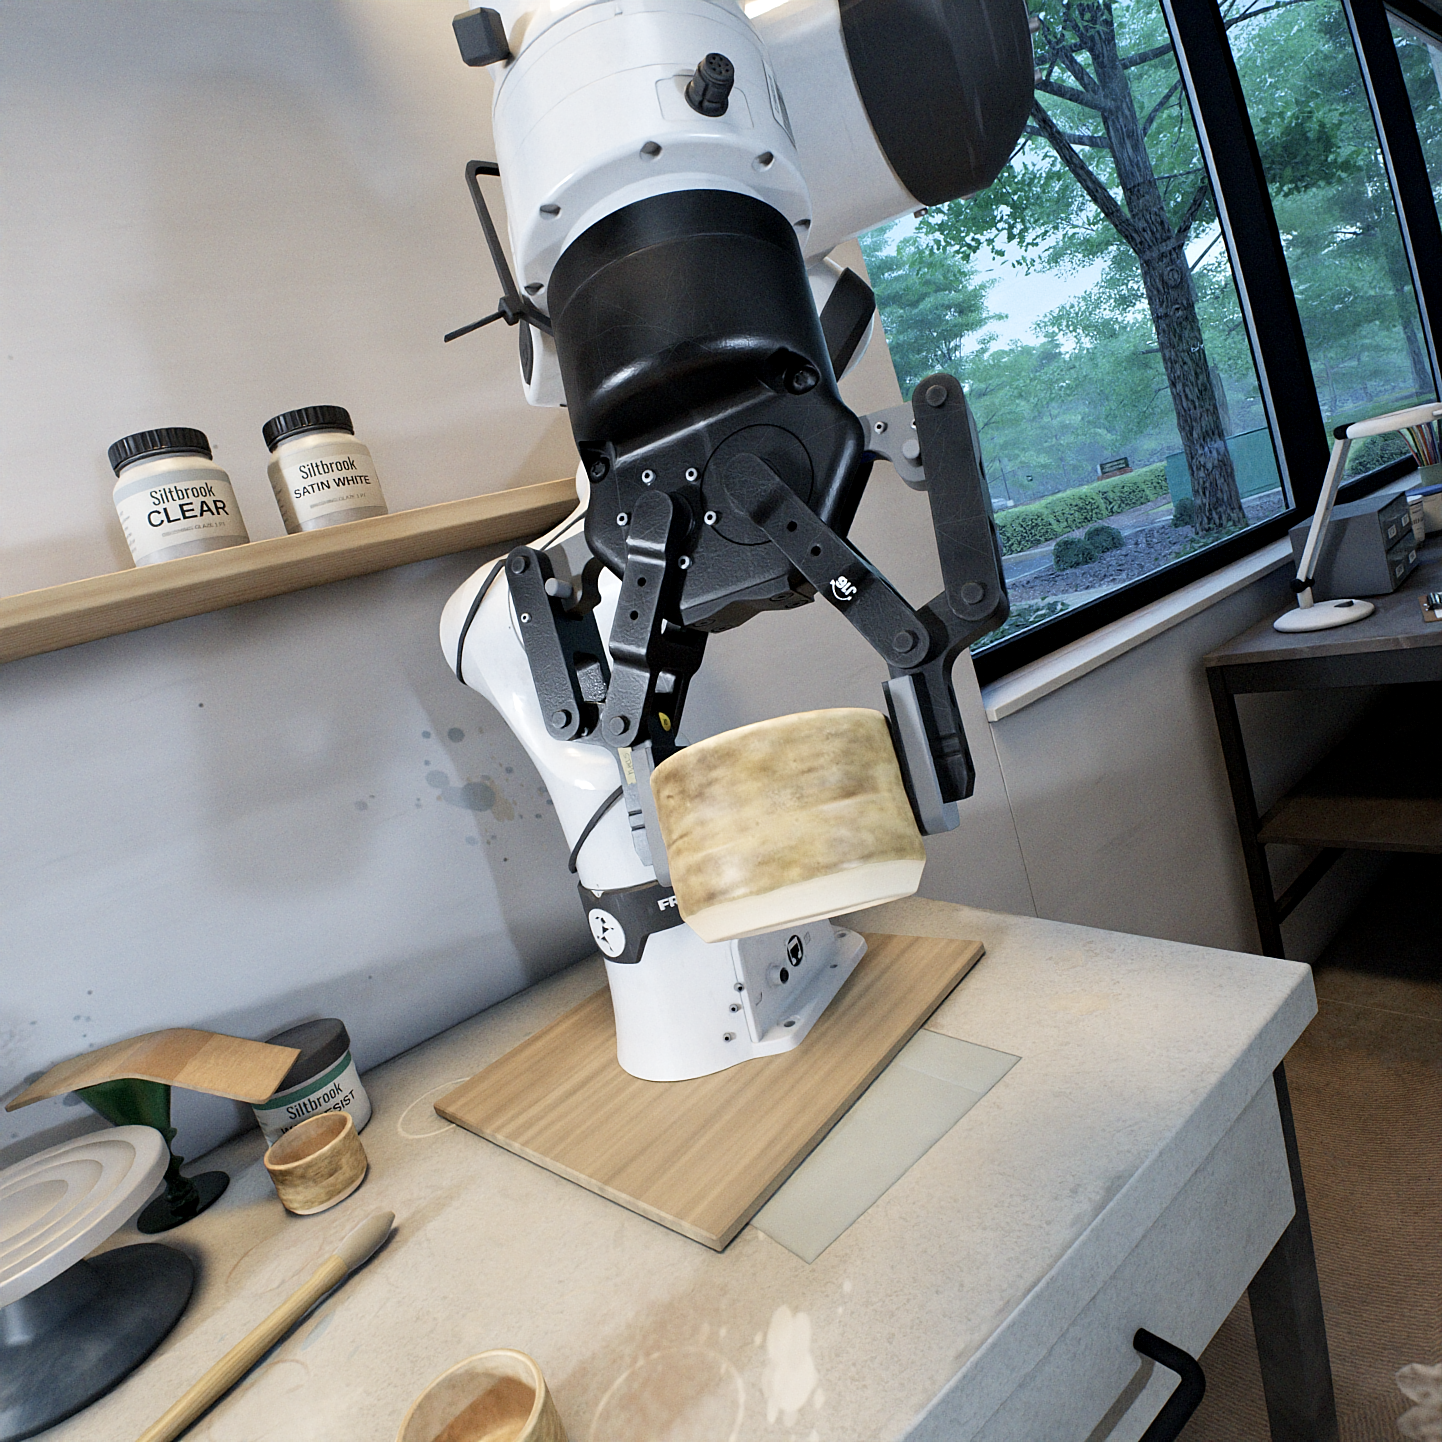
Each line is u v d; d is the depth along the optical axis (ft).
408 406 2.739
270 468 2.211
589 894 1.961
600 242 0.688
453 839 2.736
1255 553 6.556
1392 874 6.796
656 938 1.910
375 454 2.674
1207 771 5.302
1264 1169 1.582
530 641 0.802
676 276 0.665
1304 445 7.149
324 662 2.557
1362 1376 3.213
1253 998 1.612
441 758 2.732
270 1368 1.400
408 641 2.698
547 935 2.887
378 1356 1.370
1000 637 11.618
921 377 129.458
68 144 2.247
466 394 2.847
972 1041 1.777
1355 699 6.691
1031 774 4.332
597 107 0.672
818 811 0.591
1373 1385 3.161
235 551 1.969
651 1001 1.930
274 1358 1.421
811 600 0.750
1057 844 4.417
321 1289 1.535
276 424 2.191
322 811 2.528
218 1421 1.304
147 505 1.981
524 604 0.807
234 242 2.478
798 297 0.707
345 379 2.636
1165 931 4.939
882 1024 1.887
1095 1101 1.481
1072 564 39.336
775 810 0.593
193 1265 1.761
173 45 2.402
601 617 1.709
